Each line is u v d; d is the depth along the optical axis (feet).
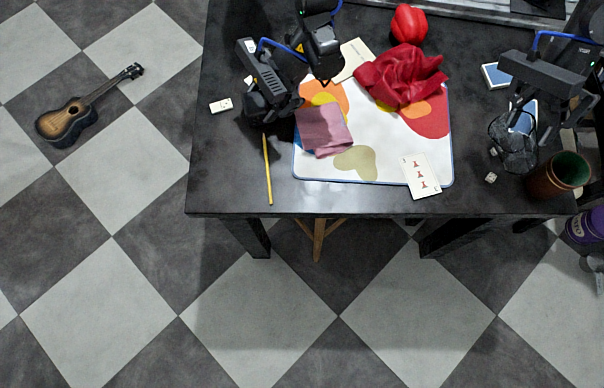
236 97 2.632
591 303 4.580
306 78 2.667
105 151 5.184
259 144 2.515
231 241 4.792
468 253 4.769
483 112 2.612
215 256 4.728
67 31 5.848
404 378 4.291
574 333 4.465
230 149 2.501
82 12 5.973
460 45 2.798
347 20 2.863
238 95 2.637
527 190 2.426
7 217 4.864
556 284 4.651
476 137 2.548
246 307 4.531
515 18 2.809
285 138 2.531
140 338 4.404
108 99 5.455
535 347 4.411
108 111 5.390
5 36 5.808
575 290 4.629
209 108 2.601
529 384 4.281
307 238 4.814
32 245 4.748
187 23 5.918
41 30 5.851
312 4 1.767
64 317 4.470
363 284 4.633
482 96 2.655
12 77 5.564
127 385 4.239
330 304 4.552
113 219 4.870
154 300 4.546
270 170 2.455
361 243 4.799
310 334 4.438
